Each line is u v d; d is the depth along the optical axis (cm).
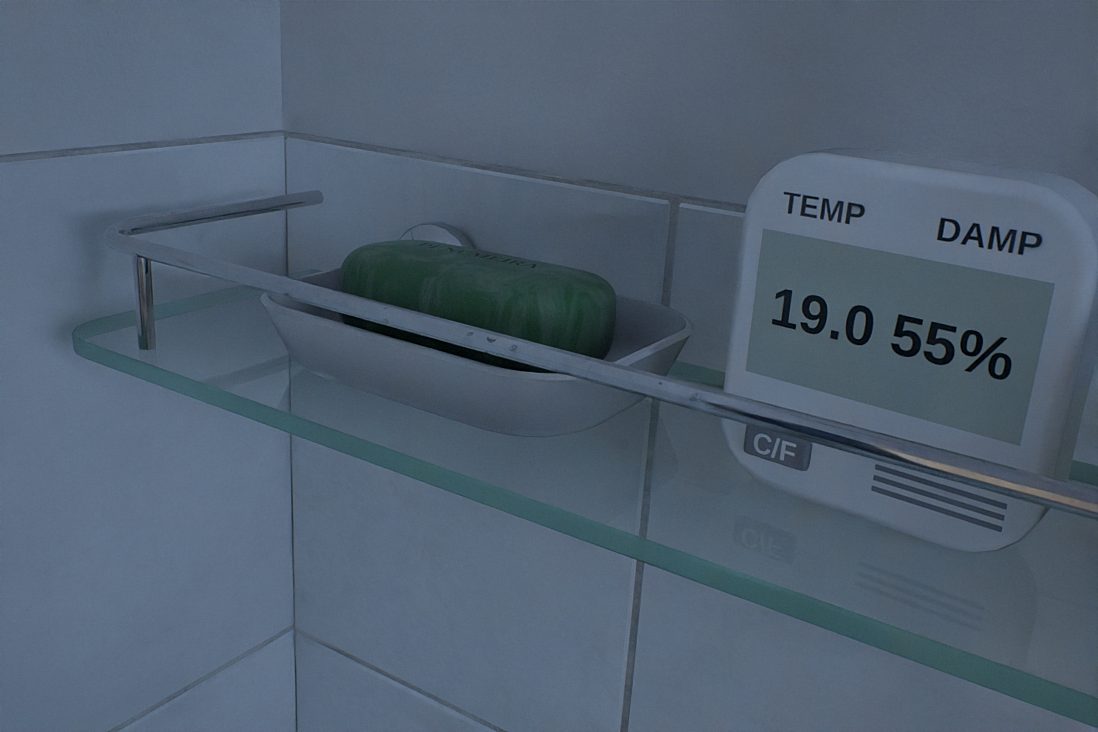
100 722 46.3
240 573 51.3
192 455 47.2
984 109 31.9
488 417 29.0
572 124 39.9
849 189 24.4
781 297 26.0
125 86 41.3
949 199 23.0
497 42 40.8
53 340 40.4
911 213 23.6
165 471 46.2
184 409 46.3
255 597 52.6
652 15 37.1
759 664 40.0
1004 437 23.4
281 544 53.3
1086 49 30.1
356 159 45.2
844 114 34.2
